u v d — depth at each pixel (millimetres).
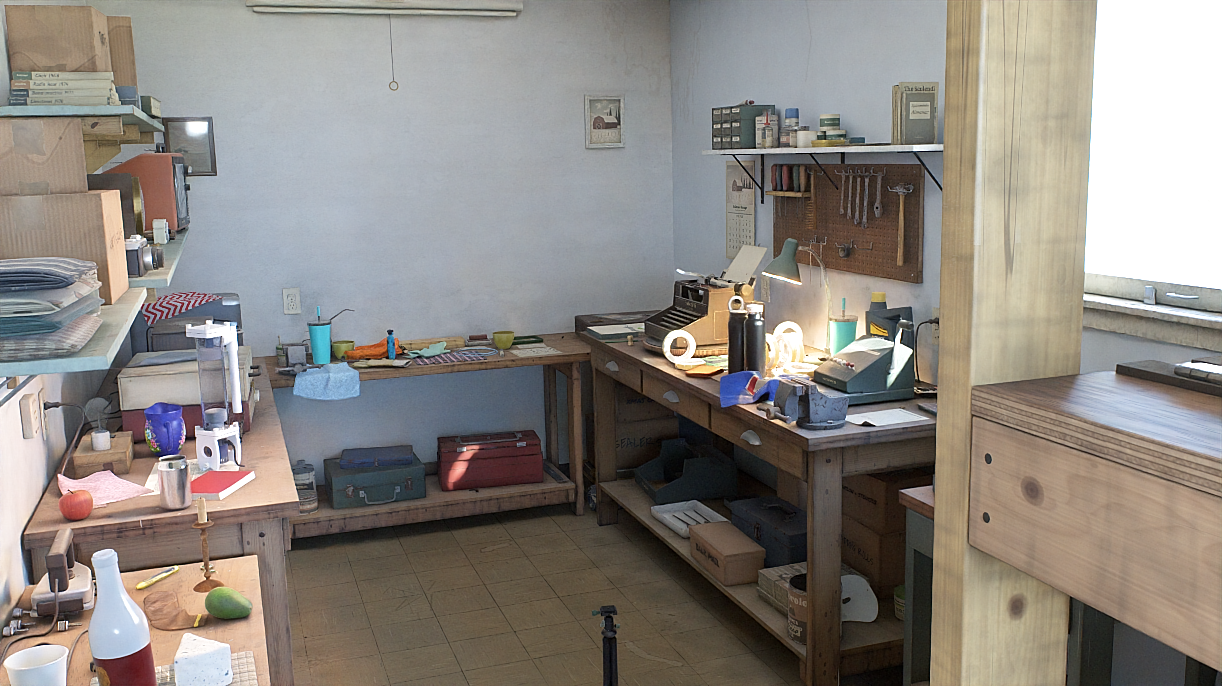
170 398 3049
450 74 5051
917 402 3322
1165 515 574
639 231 5473
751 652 3623
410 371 4609
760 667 3517
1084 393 686
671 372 3864
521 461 5003
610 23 5265
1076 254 729
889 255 3709
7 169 1922
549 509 5133
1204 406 645
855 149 3490
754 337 3653
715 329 4119
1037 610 764
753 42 4562
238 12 4716
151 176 3734
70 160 1962
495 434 5125
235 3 4707
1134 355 2767
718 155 4965
